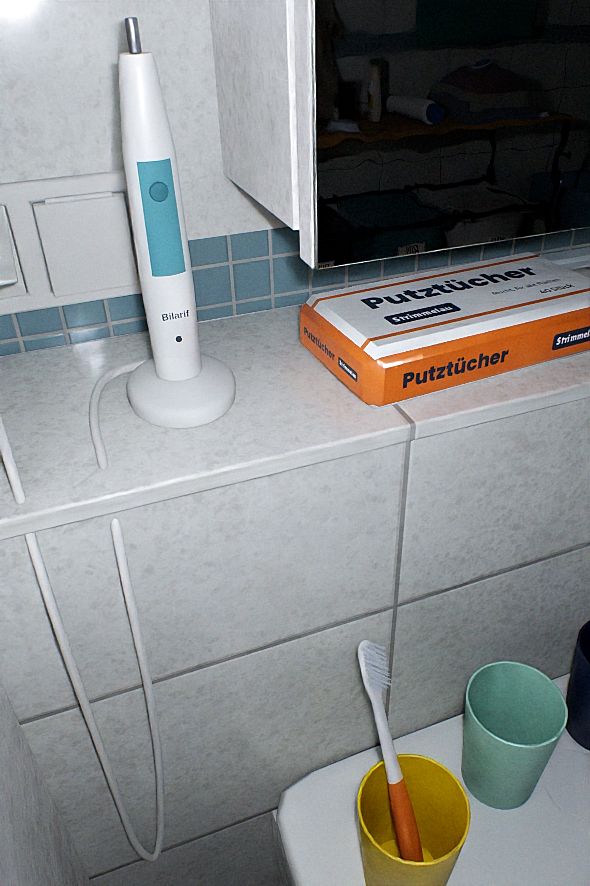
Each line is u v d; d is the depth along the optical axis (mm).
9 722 370
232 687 448
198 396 376
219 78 408
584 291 424
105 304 466
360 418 382
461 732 552
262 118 350
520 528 468
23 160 403
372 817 452
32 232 419
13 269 380
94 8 376
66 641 349
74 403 404
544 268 458
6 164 401
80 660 387
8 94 383
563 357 430
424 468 403
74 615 368
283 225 481
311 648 456
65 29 376
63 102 394
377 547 425
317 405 395
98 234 429
